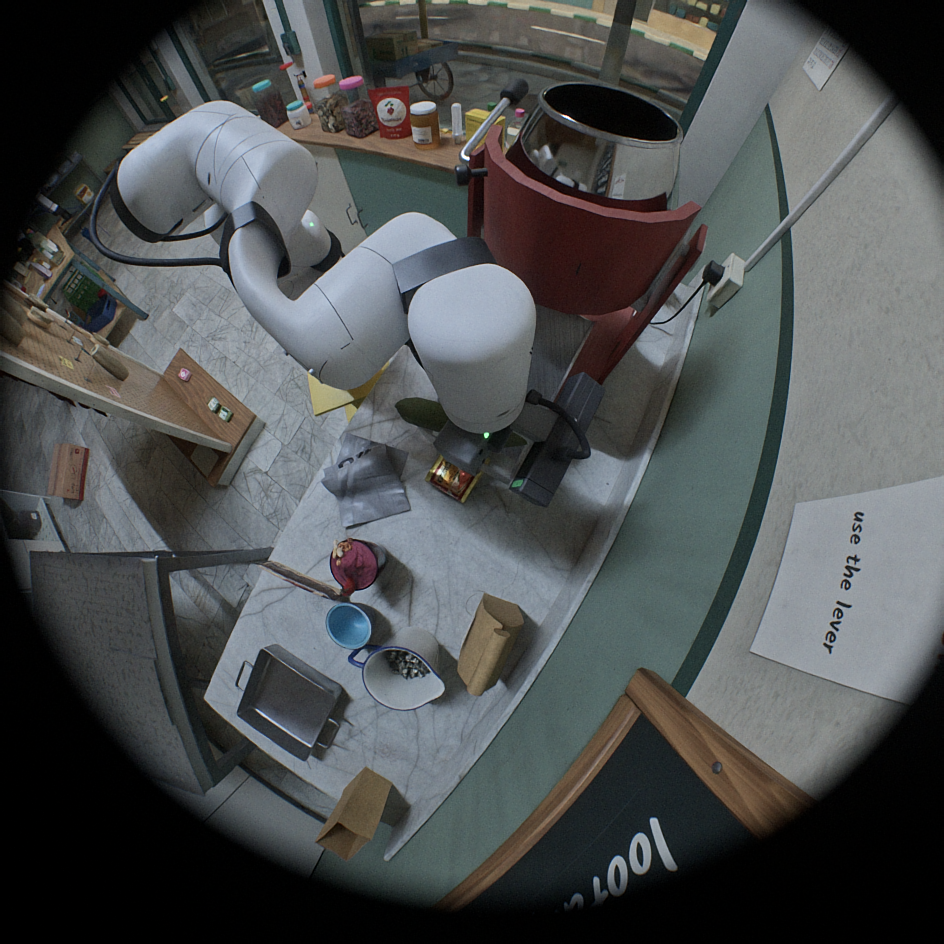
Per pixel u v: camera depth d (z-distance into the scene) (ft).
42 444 4.271
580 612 1.557
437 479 1.917
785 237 1.200
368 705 1.603
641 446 1.986
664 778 0.423
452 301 0.561
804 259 0.993
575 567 1.908
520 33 12.017
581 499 2.087
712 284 1.762
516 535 2.007
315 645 1.711
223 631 3.741
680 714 0.515
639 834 0.334
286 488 4.559
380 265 0.603
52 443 4.323
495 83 8.860
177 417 3.543
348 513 1.964
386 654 1.657
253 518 4.375
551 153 0.795
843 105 0.741
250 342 5.292
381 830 1.417
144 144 0.437
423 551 1.954
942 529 0.241
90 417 4.634
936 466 0.296
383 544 1.954
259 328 5.386
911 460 0.359
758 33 1.402
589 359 2.042
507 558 1.961
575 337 1.578
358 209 4.222
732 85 2.041
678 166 0.811
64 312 5.572
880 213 0.556
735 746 0.352
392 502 2.000
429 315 0.555
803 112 1.181
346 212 4.221
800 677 0.369
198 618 3.746
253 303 0.545
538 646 1.631
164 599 1.915
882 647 0.249
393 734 1.542
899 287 0.474
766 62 1.613
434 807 1.137
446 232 0.647
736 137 2.533
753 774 0.265
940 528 0.246
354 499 2.017
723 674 0.552
